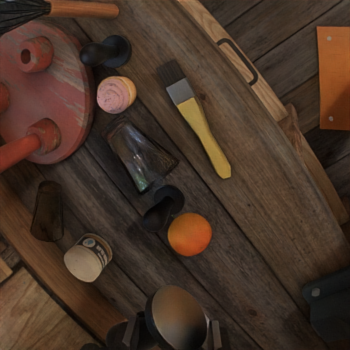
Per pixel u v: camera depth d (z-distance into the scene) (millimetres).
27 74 513
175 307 218
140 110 507
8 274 500
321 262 508
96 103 530
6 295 567
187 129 493
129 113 516
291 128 873
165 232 597
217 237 561
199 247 503
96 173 594
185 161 519
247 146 471
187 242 493
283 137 452
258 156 471
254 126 454
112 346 177
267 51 1171
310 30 1065
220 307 639
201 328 221
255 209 511
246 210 517
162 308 208
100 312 728
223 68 433
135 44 460
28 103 540
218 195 524
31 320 580
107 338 238
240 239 546
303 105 1212
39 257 682
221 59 428
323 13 1038
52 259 708
